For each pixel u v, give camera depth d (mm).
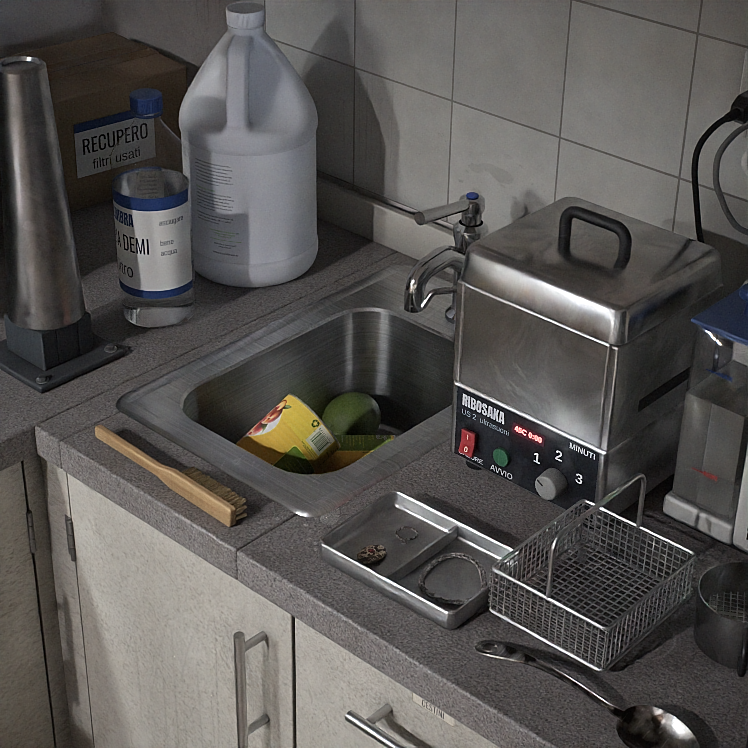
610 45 1588
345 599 1327
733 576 1305
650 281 1329
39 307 1590
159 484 1466
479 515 1433
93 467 1498
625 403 1344
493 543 1368
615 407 1333
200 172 1741
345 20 1830
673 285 1336
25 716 1711
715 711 1220
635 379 1342
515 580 1264
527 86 1681
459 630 1295
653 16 1541
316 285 1811
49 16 2092
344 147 1912
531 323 1358
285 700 1439
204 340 1697
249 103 1726
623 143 1623
